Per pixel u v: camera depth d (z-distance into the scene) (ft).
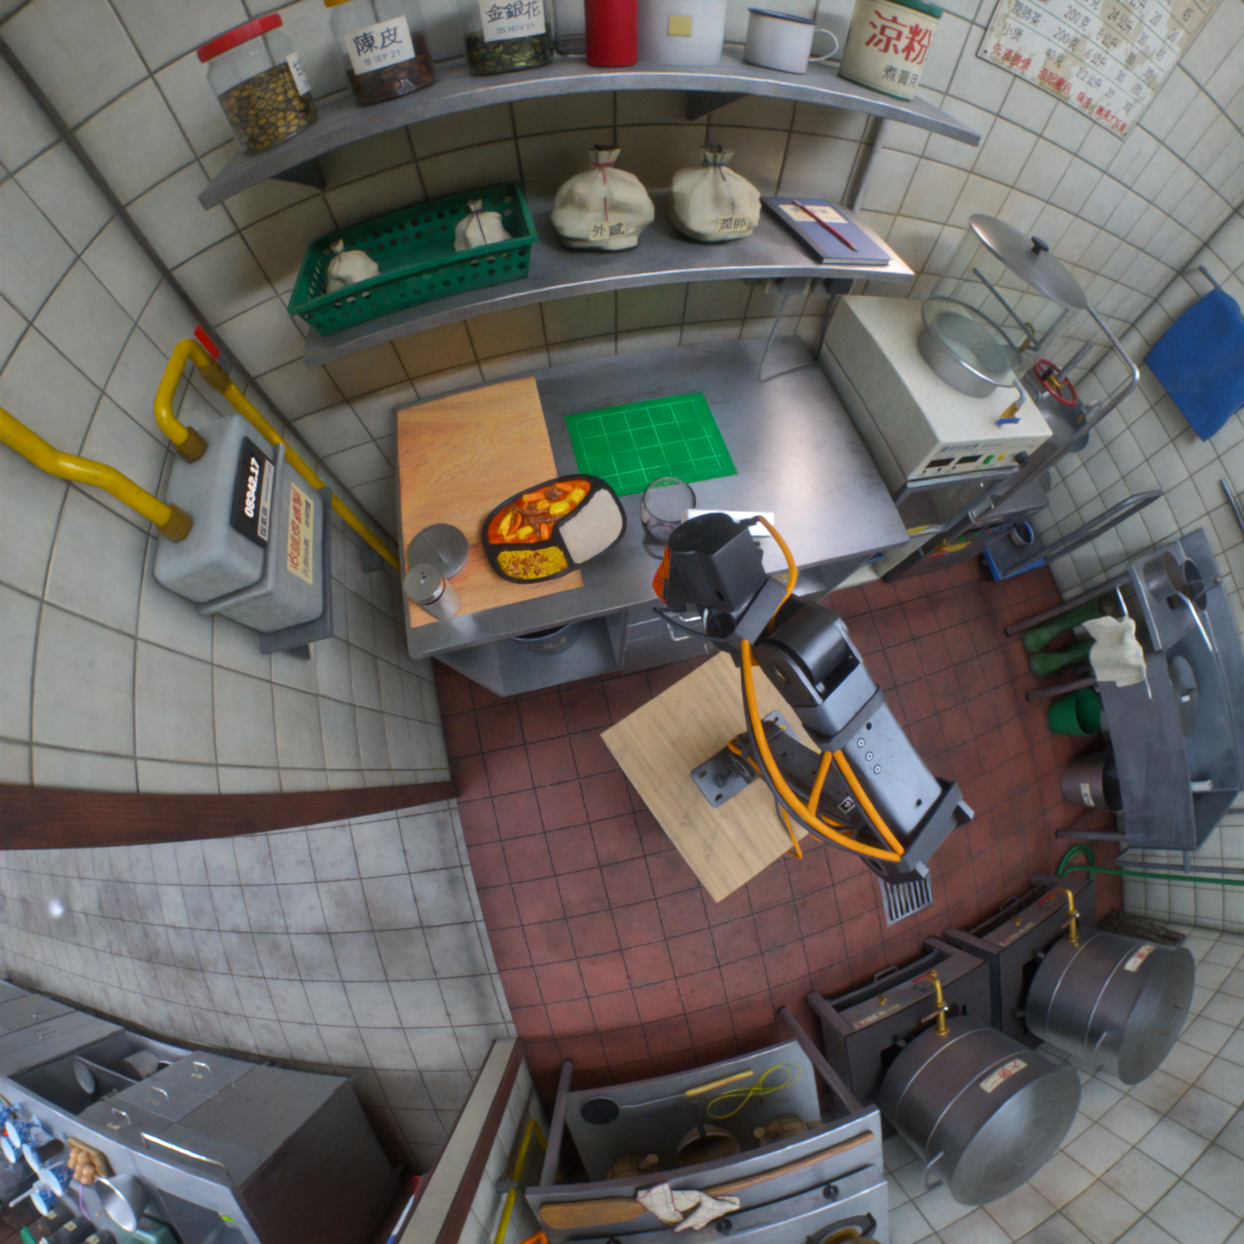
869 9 0.699
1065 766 4.806
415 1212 1.470
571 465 2.947
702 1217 1.669
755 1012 4.217
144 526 1.522
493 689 4.513
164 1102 2.173
